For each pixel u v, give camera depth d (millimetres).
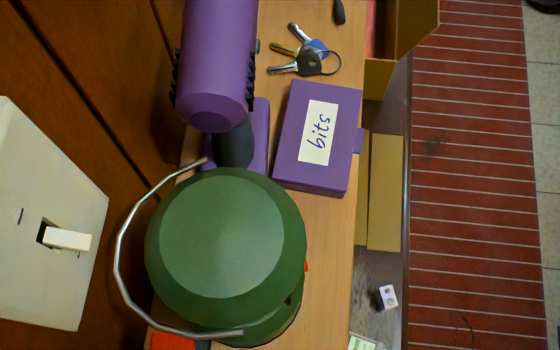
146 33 333
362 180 727
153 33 347
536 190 1569
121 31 290
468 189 1563
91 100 261
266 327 333
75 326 255
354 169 446
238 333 243
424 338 1407
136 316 372
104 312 307
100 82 269
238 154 395
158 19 359
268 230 249
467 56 1735
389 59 727
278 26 500
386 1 823
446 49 1745
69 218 235
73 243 222
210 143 424
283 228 250
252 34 309
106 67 274
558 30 1780
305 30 498
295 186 427
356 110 442
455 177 1577
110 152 292
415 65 1722
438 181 1572
